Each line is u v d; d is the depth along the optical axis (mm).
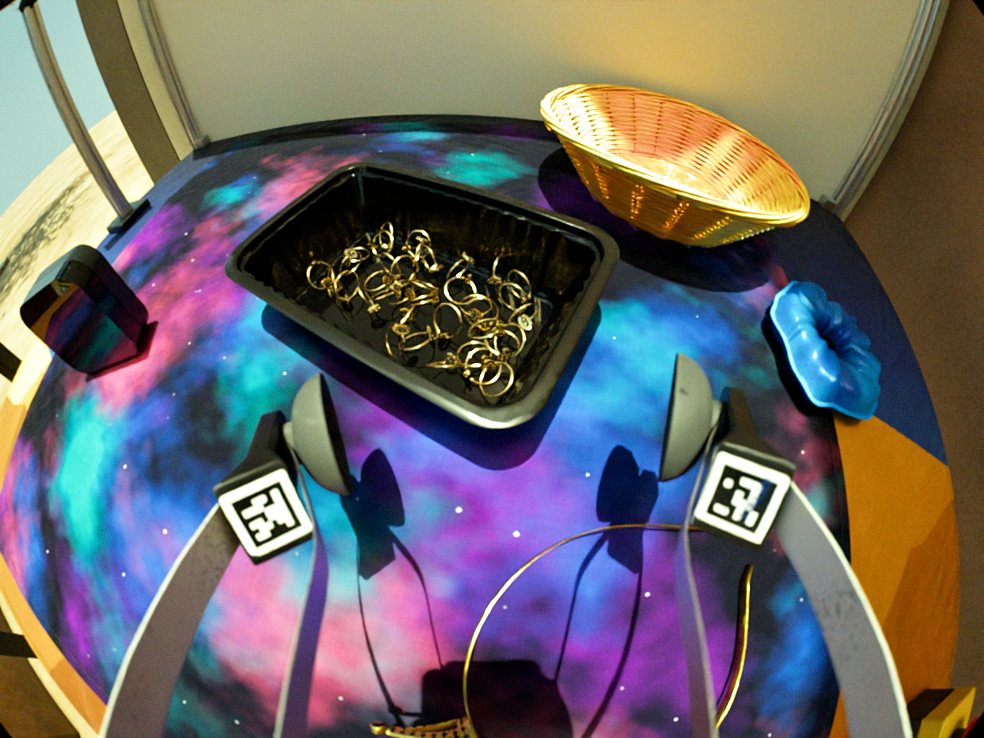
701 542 140
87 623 88
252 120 396
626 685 107
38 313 117
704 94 289
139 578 116
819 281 244
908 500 132
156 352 196
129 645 91
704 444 86
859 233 363
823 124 249
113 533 126
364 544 143
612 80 310
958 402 168
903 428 162
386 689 108
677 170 311
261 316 211
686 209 193
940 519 115
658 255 242
